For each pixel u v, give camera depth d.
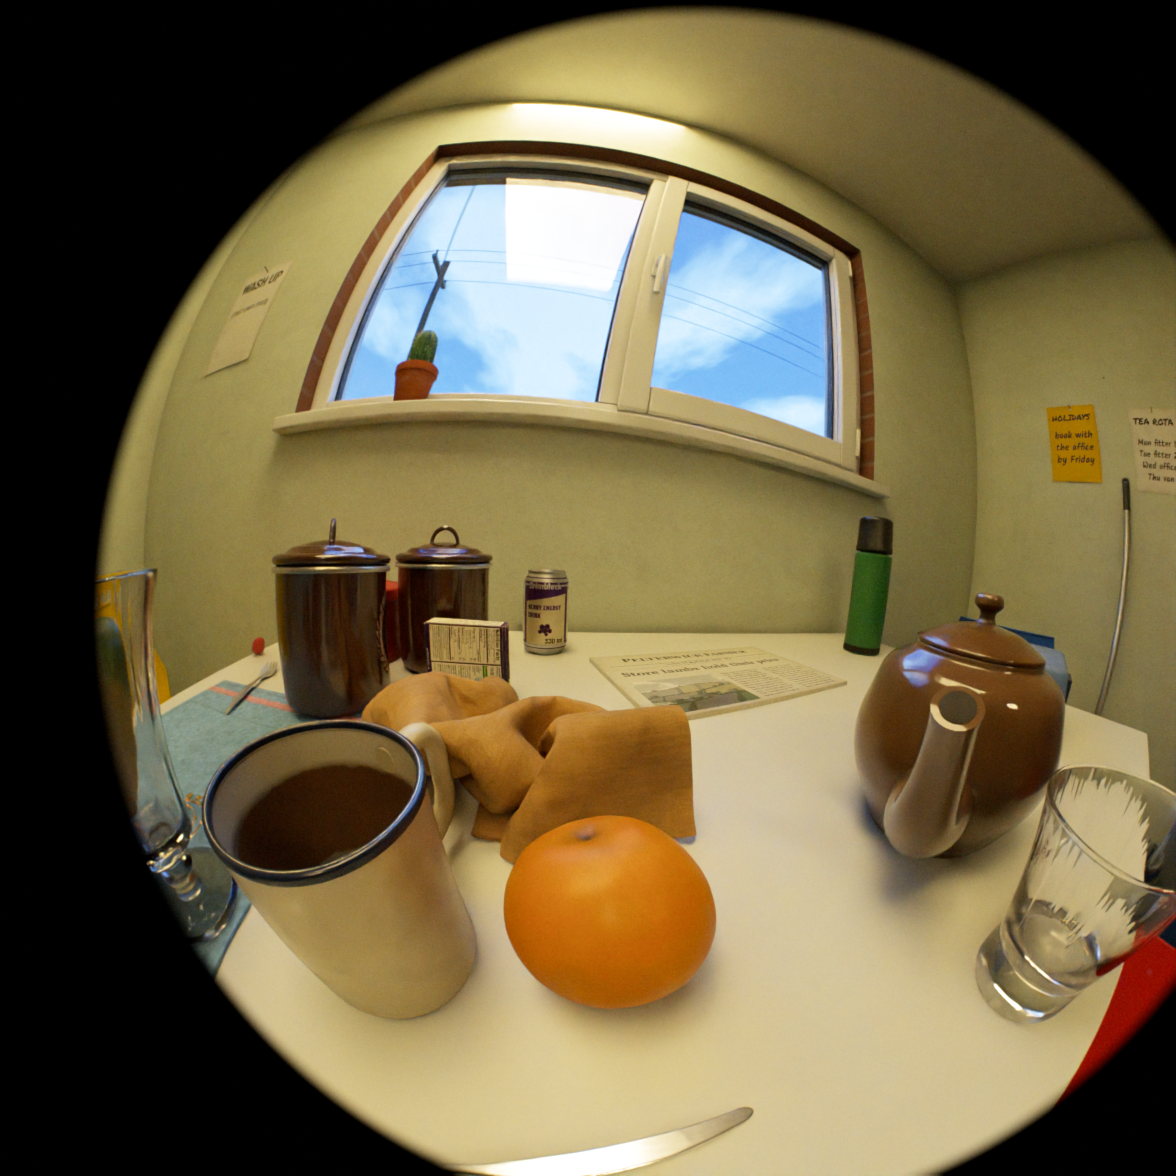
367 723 0.094
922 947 0.094
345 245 0.237
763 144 0.501
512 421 0.539
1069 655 0.803
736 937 0.114
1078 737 0.269
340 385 0.418
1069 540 0.797
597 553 0.653
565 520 0.619
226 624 0.315
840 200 0.685
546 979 0.062
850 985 0.084
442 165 0.267
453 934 0.069
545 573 0.465
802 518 0.815
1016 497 0.985
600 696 0.368
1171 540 0.415
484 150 0.291
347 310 0.346
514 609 0.610
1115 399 0.502
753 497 0.757
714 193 0.576
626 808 0.162
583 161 0.431
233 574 0.317
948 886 0.127
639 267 0.598
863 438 0.911
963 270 0.845
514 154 0.343
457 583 0.341
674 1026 0.070
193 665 0.251
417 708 0.157
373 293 0.378
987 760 0.121
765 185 0.586
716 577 0.755
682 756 0.176
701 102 0.323
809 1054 0.056
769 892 0.140
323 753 0.082
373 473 0.452
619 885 0.077
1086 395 0.609
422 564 0.312
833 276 0.787
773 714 0.364
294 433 0.344
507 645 0.329
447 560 0.325
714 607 0.766
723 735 0.310
